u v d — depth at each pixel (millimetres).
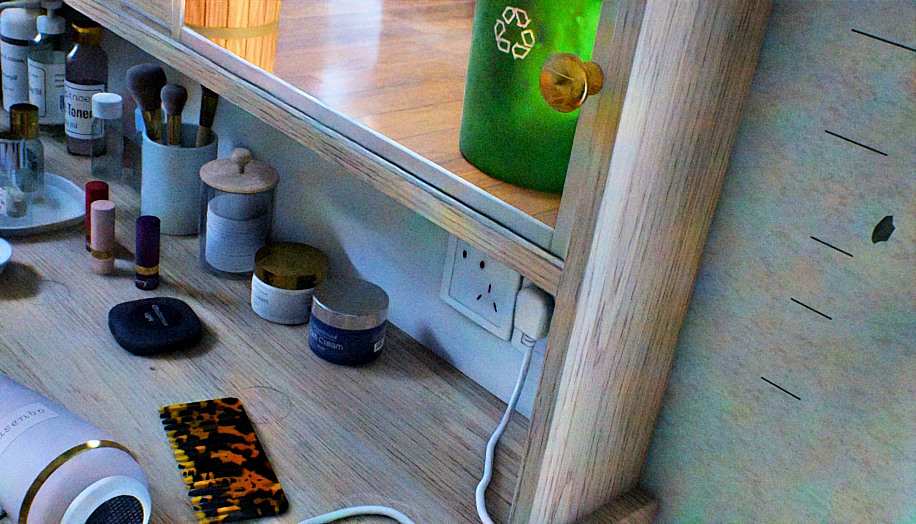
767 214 738
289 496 797
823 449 746
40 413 712
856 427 725
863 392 716
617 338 742
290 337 986
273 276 981
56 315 963
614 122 638
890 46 654
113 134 1330
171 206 1108
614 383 766
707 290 786
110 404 862
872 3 656
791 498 774
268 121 890
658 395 822
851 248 700
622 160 654
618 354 752
